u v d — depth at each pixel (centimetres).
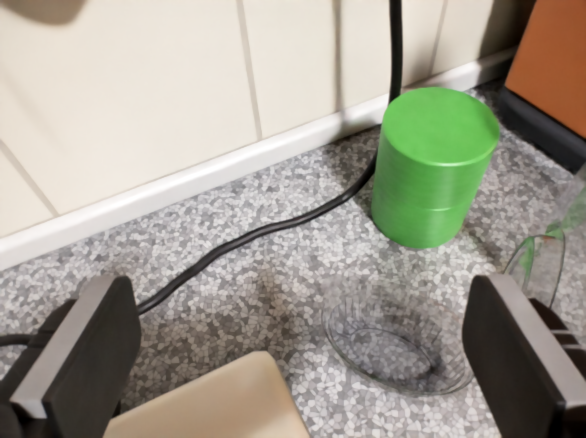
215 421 19.5
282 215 33.2
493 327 9.4
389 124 26.1
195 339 28.1
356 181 32.8
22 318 29.6
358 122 36.6
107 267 31.5
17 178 27.9
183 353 27.7
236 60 28.6
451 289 29.1
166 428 19.4
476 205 32.8
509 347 8.7
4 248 30.4
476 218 32.1
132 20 24.0
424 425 24.6
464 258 30.4
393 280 29.7
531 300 9.9
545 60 32.3
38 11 21.8
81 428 8.3
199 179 33.4
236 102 31.0
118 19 23.7
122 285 10.2
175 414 19.7
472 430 24.3
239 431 19.2
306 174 35.4
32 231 30.9
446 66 37.7
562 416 7.2
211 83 29.0
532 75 33.7
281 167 36.0
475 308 10.3
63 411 7.6
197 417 19.6
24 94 24.4
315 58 31.2
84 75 25.1
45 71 24.0
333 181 34.8
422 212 27.5
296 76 31.6
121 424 19.6
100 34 23.9
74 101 25.9
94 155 29.1
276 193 34.5
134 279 30.8
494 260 30.1
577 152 32.6
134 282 30.7
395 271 30.1
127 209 32.5
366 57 33.1
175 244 32.3
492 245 30.8
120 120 28.1
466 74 38.2
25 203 29.5
